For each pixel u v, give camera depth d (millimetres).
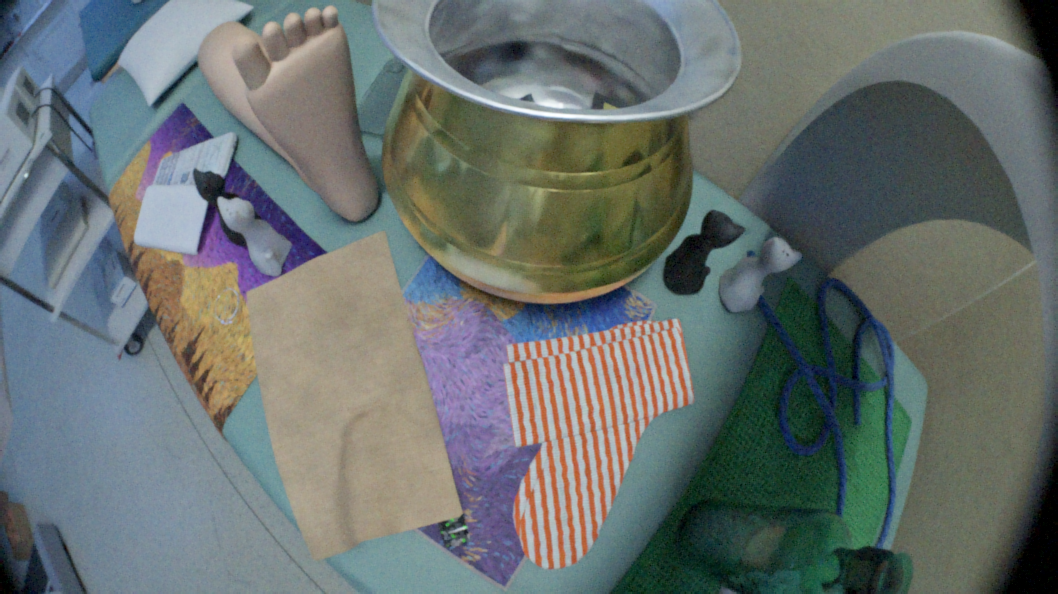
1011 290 237
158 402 978
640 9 280
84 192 773
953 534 197
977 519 169
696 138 599
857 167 333
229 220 316
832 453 328
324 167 327
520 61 433
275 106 243
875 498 300
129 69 549
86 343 1031
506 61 430
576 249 266
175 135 504
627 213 259
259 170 465
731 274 386
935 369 377
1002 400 204
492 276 285
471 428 351
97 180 787
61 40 1543
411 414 352
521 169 233
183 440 941
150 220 412
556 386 361
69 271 663
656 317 394
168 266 408
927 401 369
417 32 218
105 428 911
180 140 498
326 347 375
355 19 596
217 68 409
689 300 402
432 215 280
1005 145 54
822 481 317
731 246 428
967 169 148
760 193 513
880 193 327
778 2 341
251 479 920
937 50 108
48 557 521
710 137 577
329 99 280
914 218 297
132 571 720
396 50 182
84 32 882
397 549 307
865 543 279
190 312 385
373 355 367
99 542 727
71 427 883
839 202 406
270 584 803
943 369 357
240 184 456
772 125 478
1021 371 182
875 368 366
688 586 288
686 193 309
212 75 417
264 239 369
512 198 246
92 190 641
